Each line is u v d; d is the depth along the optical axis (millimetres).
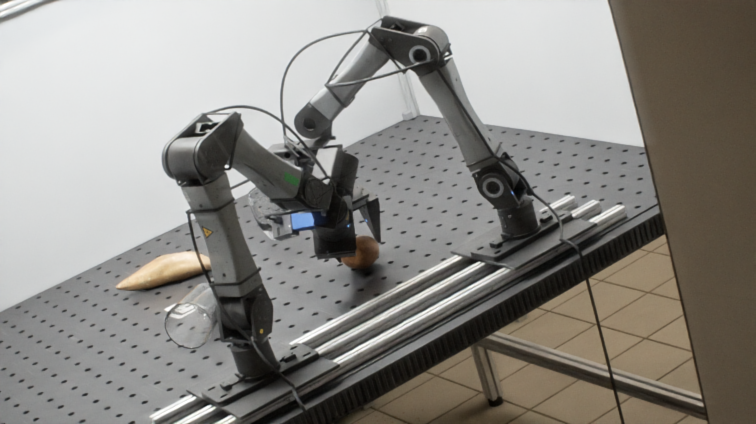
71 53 3301
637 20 780
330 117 2768
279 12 3560
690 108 775
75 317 3126
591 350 4140
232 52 3509
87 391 2748
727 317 820
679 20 754
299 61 3605
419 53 2672
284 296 2917
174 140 2440
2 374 2940
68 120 3319
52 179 3317
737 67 733
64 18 3281
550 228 2774
